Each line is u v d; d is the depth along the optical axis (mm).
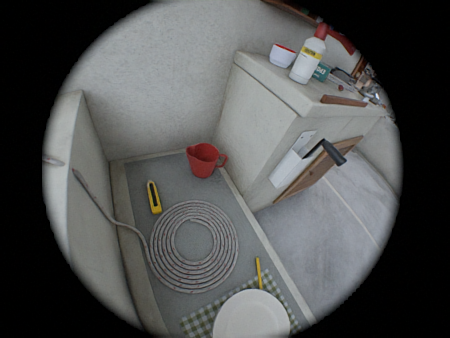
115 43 388
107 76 448
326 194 1570
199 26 458
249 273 544
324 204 1472
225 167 848
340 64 895
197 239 579
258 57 567
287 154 598
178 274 483
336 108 458
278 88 453
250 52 608
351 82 862
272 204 1309
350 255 1171
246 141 645
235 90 634
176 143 817
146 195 638
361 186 1834
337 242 1228
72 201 252
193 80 601
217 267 525
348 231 1330
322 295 926
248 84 561
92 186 392
